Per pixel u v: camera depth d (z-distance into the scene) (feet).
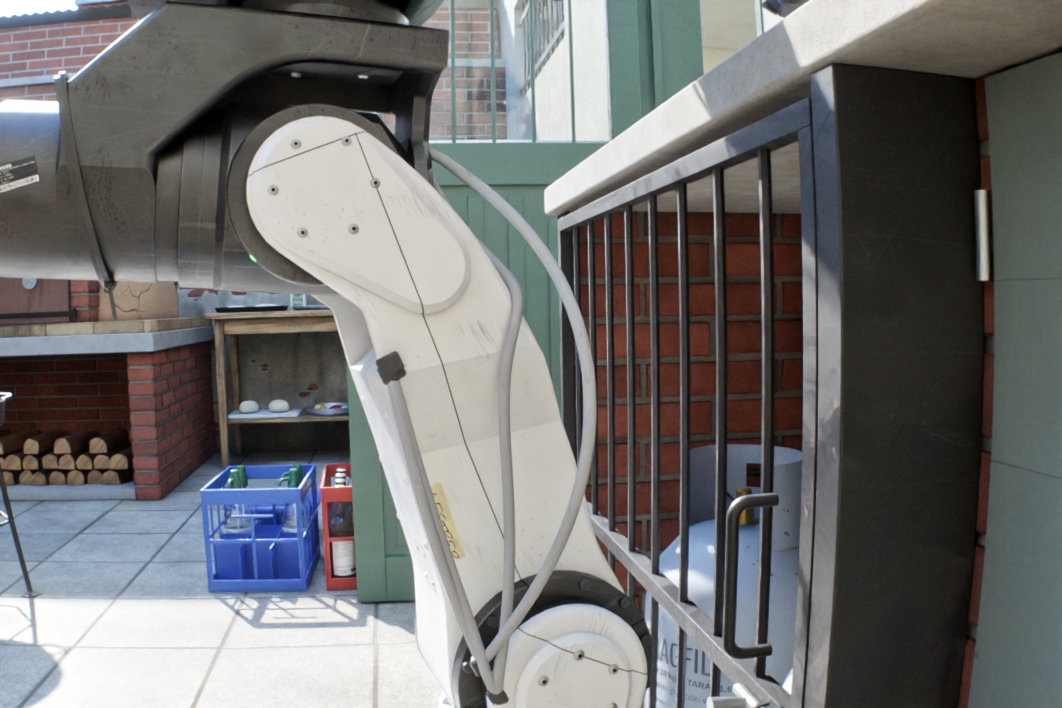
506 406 1.714
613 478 3.815
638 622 1.923
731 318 4.916
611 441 3.803
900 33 1.482
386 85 2.068
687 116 2.562
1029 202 1.597
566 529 1.536
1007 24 1.370
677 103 2.645
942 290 1.769
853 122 1.719
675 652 4.023
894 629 1.803
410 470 1.652
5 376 14.629
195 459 14.947
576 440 4.837
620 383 4.829
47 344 11.937
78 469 12.837
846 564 1.775
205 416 15.959
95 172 1.526
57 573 8.717
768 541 2.199
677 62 8.186
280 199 1.566
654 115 2.883
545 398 1.843
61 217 1.542
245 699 5.915
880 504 1.777
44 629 7.053
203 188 1.606
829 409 1.801
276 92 1.998
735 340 4.904
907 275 1.755
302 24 1.626
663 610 4.107
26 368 14.677
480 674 1.734
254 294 16.721
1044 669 1.541
